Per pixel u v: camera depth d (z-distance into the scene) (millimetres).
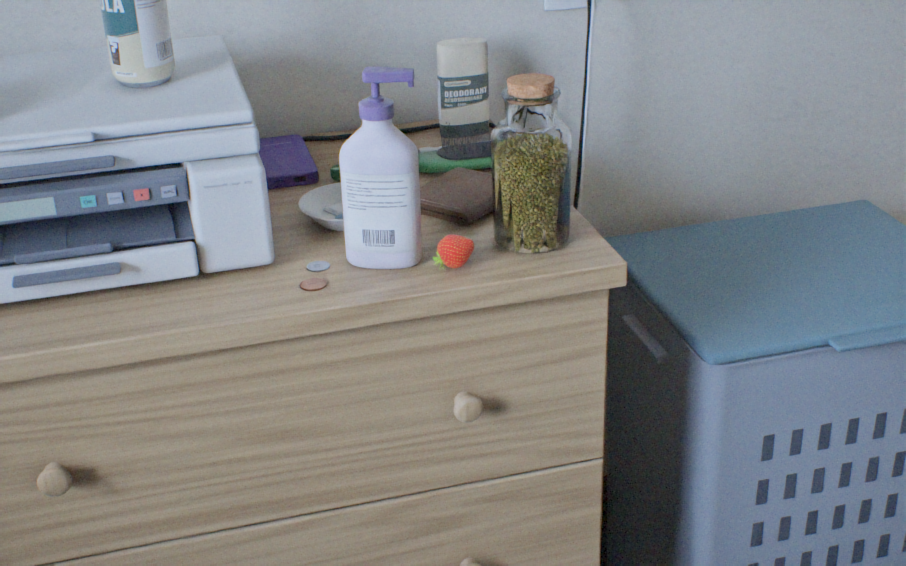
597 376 1305
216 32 1517
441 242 1217
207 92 1236
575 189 1665
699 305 1530
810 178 1864
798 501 1580
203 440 1205
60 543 1211
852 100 1823
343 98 1601
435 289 1189
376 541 1320
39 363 1103
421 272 1224
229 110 1183
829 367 1487
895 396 1541
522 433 1311
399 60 1599
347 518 1296
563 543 1397
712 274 1606
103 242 1162
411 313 1188
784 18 1730
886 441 1574
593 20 1549
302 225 1336
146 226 1210
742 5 1702
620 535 1868
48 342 1114
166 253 1183
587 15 1557
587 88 1589
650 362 1621
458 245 1210
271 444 1229
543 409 1304
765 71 1759
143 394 1164
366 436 1256
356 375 1221
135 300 1185
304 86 1579
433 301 1189
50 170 1138
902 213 1943
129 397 1161
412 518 1320
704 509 1548
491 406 1284
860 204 1801
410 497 1308
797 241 1691
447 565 1363
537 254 1255
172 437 1193
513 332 1250
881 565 1685
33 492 1177
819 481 1573
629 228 1813
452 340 1234
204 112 1179
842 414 1530
